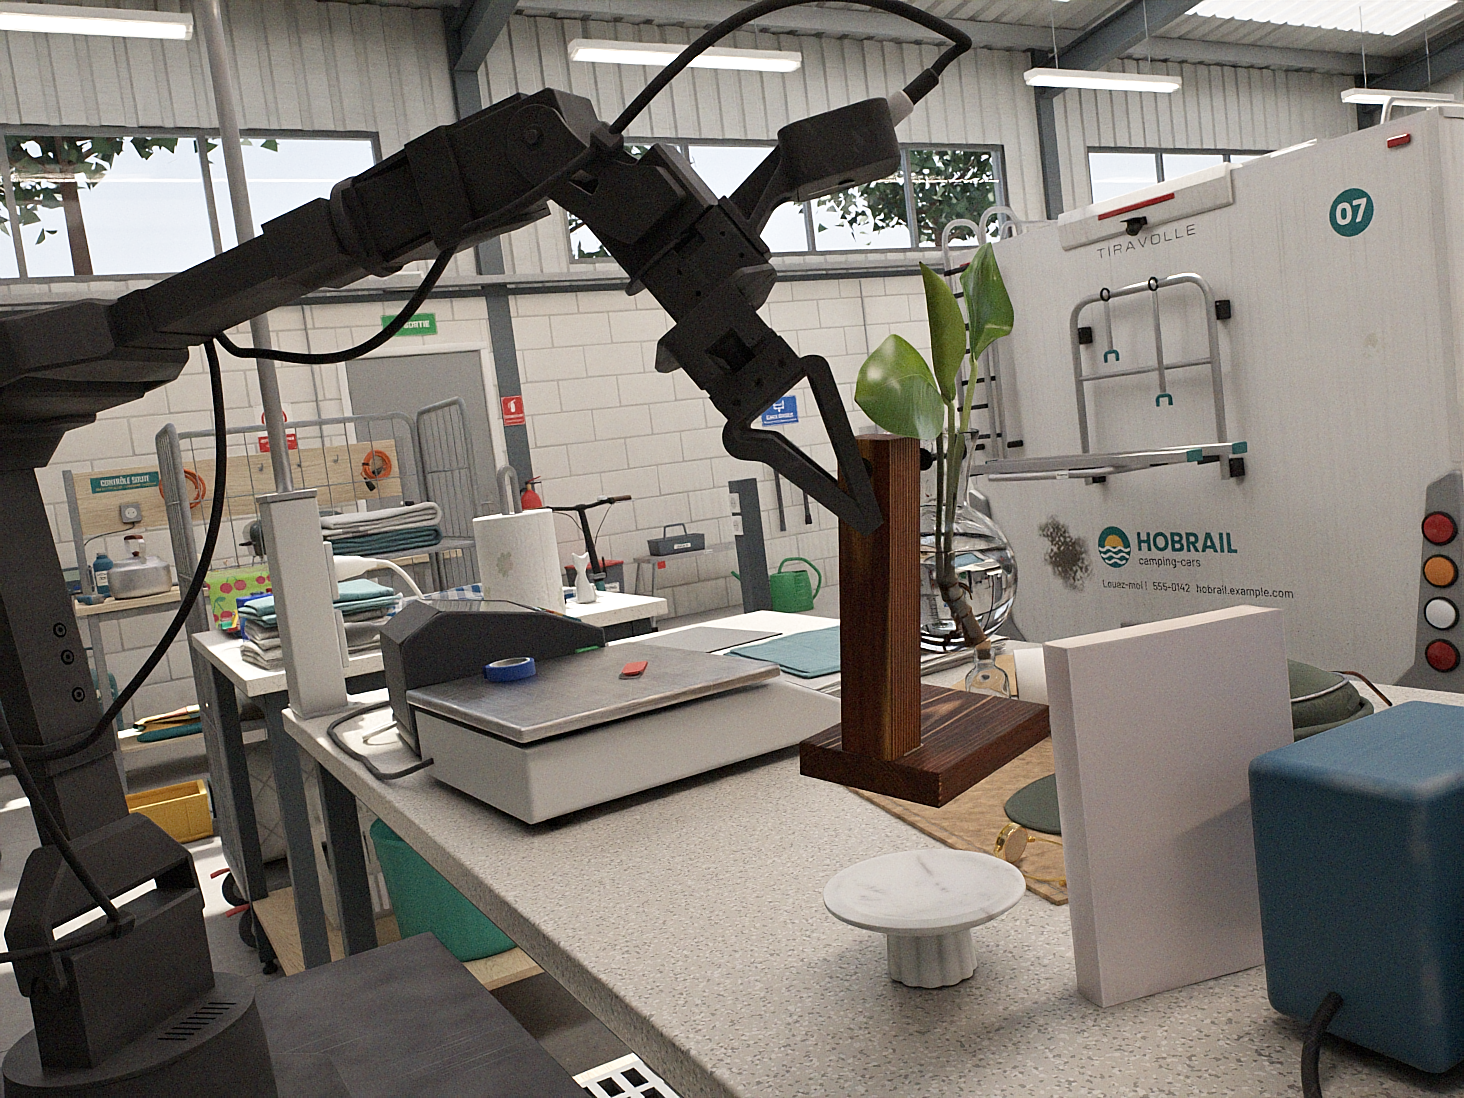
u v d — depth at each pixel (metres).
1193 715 0.611
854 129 0.479
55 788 0.609
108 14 5.639
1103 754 0.599
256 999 0.848
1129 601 5.028
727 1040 0.621
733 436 0.477
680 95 8.715
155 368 0.600
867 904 0.658
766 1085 0.573
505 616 1.355
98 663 5.152
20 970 0.590
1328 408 4.118
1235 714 0.618
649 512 8.582
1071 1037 0.582
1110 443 4.988
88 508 5.658
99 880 0.615
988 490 5.686
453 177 0.498
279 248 0.531
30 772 0.606
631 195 0.482
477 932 2.480
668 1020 0.651
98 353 0.558
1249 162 4.507
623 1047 2.449
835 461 9.378
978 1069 0.564
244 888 3.167
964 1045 0.587
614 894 0.850
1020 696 1.092
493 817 1.077
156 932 0.639
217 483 0.591
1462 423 3.746
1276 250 4.199
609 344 8.411
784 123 9.186
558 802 1.009
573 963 0.754
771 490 9.091
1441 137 3.668
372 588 2.379
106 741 0.641
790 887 0.821
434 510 3.527
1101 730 0.598
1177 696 0.608
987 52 10.157
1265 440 4.350
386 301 7.639
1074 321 4.949
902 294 9.685
